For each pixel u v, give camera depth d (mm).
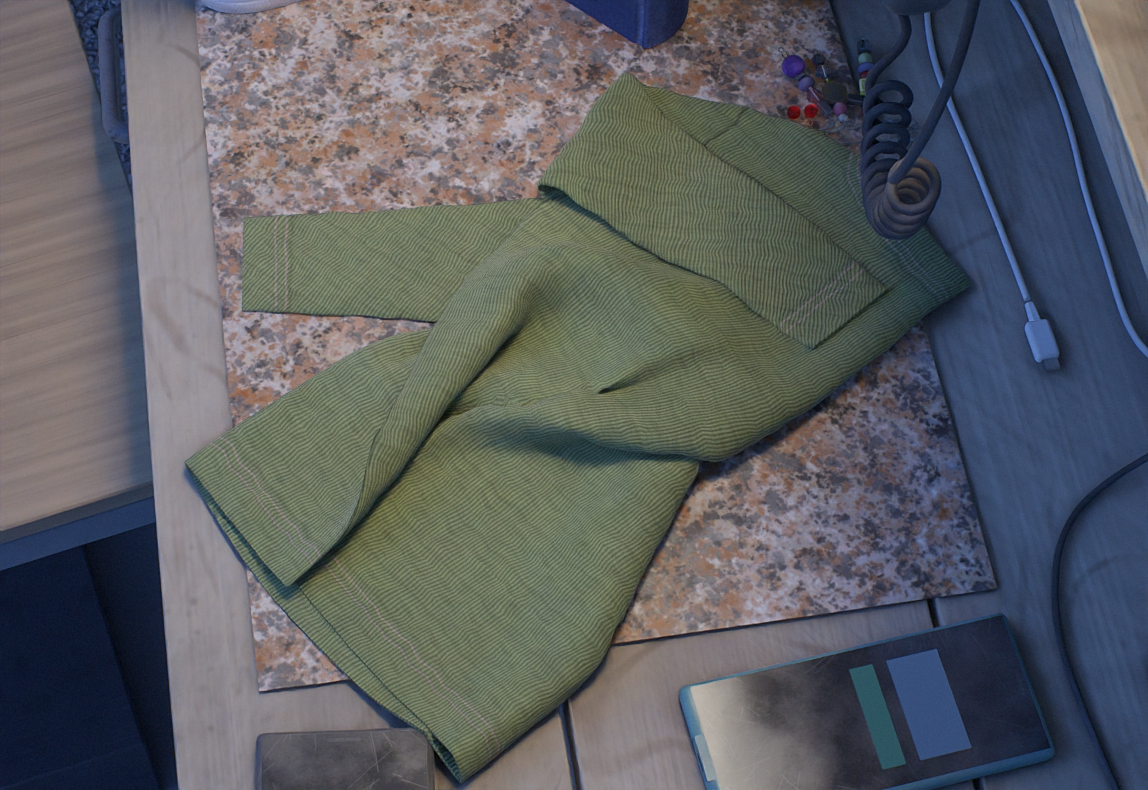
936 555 1151
